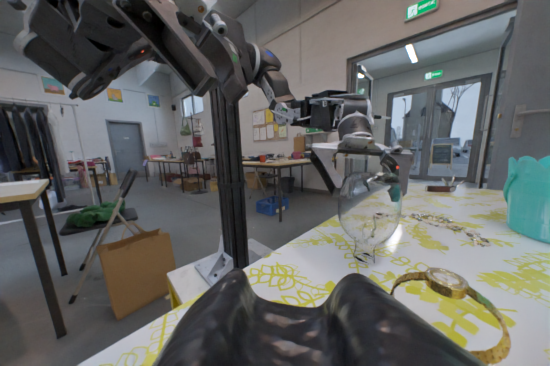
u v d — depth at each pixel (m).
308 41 3.442
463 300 0.182
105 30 0.234
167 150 7.956
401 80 4.835
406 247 0.281
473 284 0.202
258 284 0.213
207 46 0.210
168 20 0.145
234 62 0.209
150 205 3.278
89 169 2.884
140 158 7.407
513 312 0.167
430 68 4.432
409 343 0.096
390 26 2.603
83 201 3.736
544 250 0.262
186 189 4.423
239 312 0.140
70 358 0.824
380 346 0.098
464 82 4.137
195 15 0.200
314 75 3.465
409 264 0.240
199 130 3.981
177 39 0.159
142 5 0.151
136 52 0.350
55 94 5.568
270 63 0.575
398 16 2.529
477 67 3.943
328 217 2.423
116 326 0.972
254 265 0.249
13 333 0.952
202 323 0.119
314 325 0.159
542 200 0.277
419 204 0.486
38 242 0.841
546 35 0.963
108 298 1.165
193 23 0.195
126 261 1.010
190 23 0.193
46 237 2.093
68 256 1.676
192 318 0.128
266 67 0.575
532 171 0.284
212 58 0.218
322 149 0.300
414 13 2.376
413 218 0.389
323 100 0.374
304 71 3.589
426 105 4.623
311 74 3.502
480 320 0.161
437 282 0.127
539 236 0.285
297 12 3.500
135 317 1.022
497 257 0.249
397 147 0.287
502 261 0.240
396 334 0.102
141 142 7.359
